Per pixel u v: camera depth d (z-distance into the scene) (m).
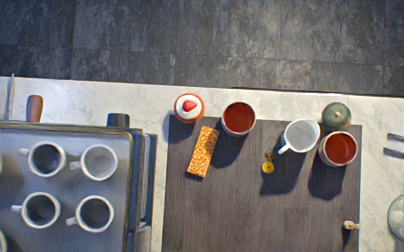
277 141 1.631
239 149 1.628
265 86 2.581
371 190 1.618
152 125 1.635
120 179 1.178
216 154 1.626
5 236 1.165
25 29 2.604
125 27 2.606
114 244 1.164
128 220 1.172
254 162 1.624
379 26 2.612
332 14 2.617
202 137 1.617
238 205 1.612
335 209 1.611
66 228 1.167
